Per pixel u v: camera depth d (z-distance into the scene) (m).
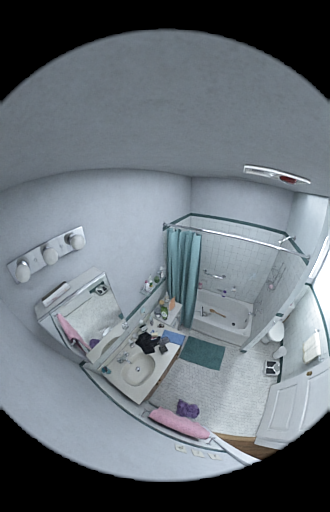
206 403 0.966
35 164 0.193
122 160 0.510
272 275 1.509
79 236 0.515
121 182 0.761
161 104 0.119
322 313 0.727
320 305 0.831
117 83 0.055
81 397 0.277
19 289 0.338
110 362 1.000
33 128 0.062
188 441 0.224
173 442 0.197
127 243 0.977
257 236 1.557
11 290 0.296
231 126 0.170
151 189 1.048
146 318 1.486
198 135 0.254
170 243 1.375
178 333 1.344
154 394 1.156
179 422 0.410
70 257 0.593
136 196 0.923
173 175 1.287
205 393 1.113
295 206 0.981
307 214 0.717
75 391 0.289
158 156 0.510
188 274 1.556
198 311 2.412
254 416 0.533
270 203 1.262
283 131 0.105
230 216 1.672
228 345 1.765
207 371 1.428
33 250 0.382
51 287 0.508
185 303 1.748
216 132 0.218
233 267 1.989
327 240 0.843
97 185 0.620
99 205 0.678
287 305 0.910
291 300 0.866
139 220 1.030
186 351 1.776
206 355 1.671
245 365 1.365
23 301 0.356
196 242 1.211
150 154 0.464
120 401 0.548
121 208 0.834
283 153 0.206
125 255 0.989
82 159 0.342
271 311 1.169
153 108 0.131
